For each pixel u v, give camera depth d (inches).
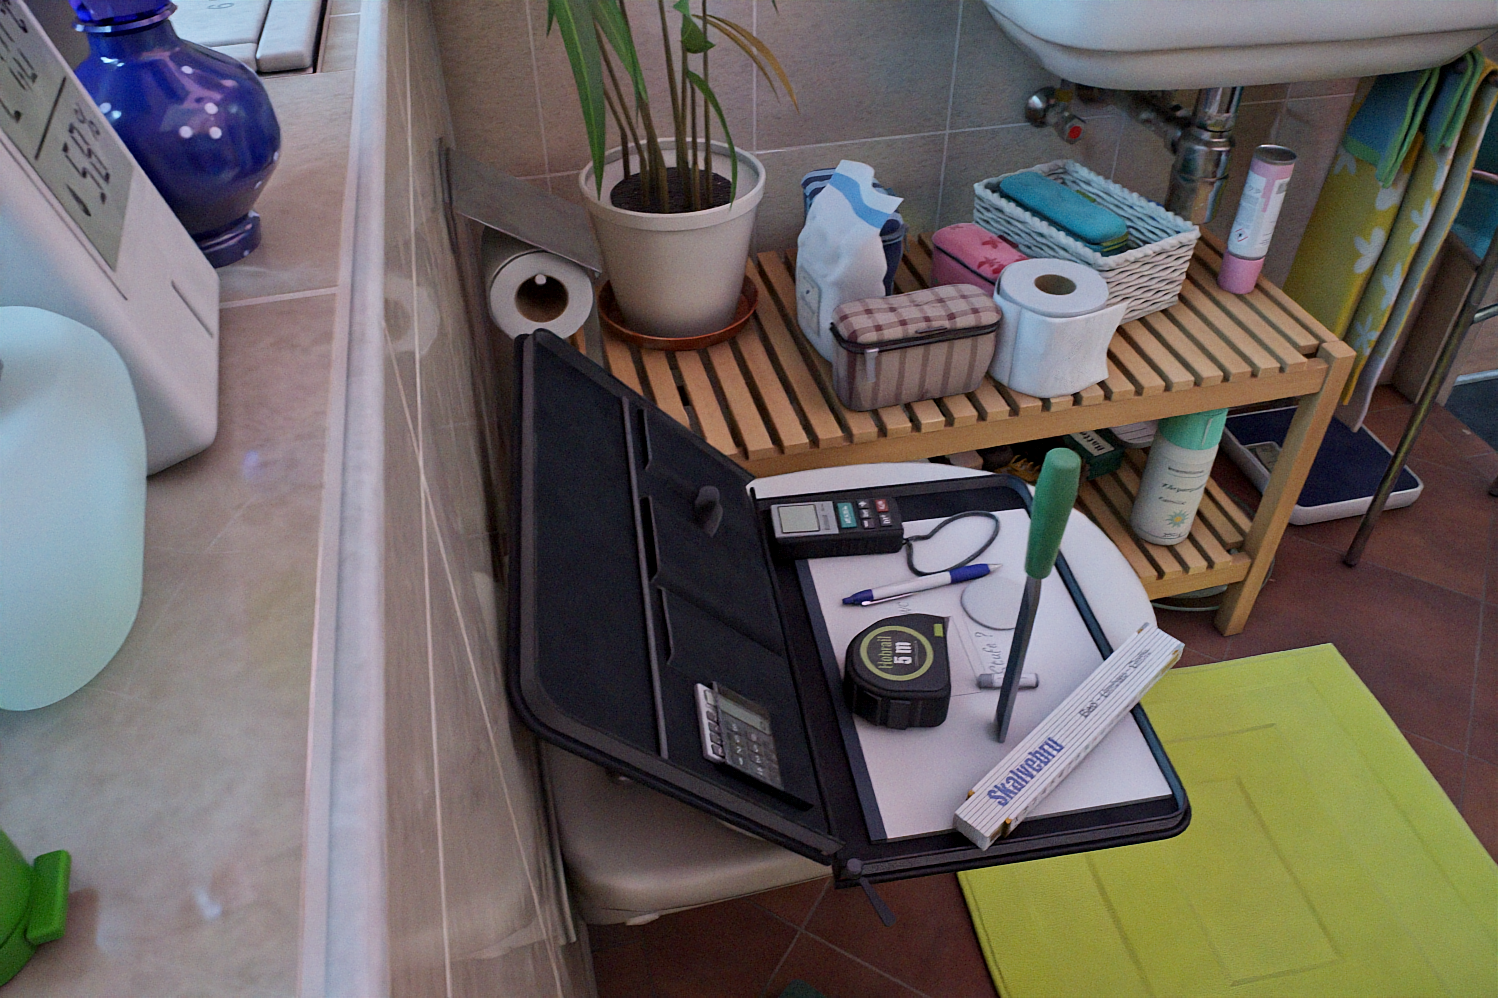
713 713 25.87
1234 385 45.67
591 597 25.86
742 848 30.23
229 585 8.23
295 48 16.55
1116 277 45.37
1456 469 68.00
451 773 11.11
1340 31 38.09
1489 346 84.95
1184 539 54.38
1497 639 57.11
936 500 38.29
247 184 11.32
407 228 17.13
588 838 30.48
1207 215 48.57
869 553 35.82
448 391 20.49
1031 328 41.96
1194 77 39.76
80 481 6.44
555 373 31.78
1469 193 58.78
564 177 51.29
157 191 10.35
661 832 30.62
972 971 43.91
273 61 16.50
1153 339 46.90
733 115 51.41
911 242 53.54
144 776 6.92
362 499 8.97
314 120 15.17
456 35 46.02
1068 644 32.92
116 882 6.34
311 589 8.19
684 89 42.27
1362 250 54.53
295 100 15.77
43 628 6.45
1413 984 42.83
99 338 7.44
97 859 6.46
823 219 43.09
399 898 7.15
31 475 6.17
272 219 12.85
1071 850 27.89
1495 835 48.14
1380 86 49.46
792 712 28.87
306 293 11.55
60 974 5.90
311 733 7.20
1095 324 41.97
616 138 50.71
